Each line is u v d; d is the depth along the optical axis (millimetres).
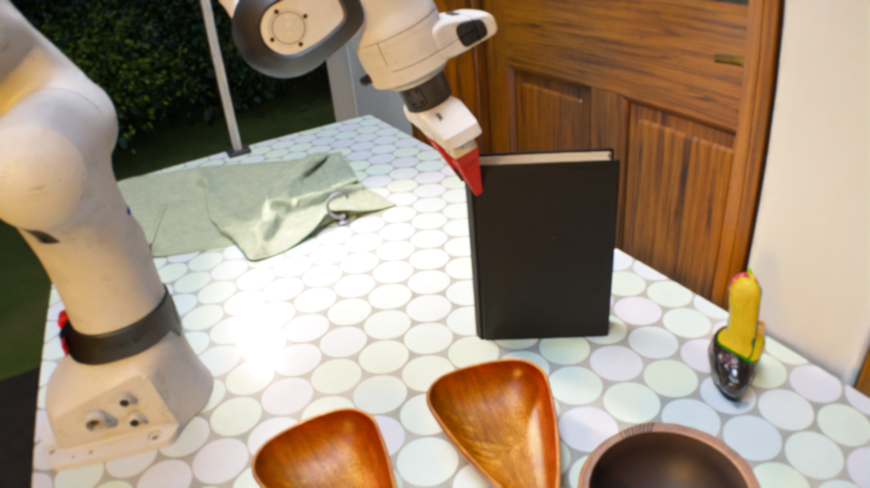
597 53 1256
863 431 518
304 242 997
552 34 1372
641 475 488
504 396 614
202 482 554
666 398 604
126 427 599
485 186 619
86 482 554
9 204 408
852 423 530
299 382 682
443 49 519
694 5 989
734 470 440
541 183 612
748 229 764
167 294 618
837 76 579
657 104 1148
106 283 536
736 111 980
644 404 600
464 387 616
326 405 644
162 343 604
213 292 877
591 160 597
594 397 618
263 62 473
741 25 909
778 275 742
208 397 664
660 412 587
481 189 615
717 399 592
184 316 825
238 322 801
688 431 476
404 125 1757
